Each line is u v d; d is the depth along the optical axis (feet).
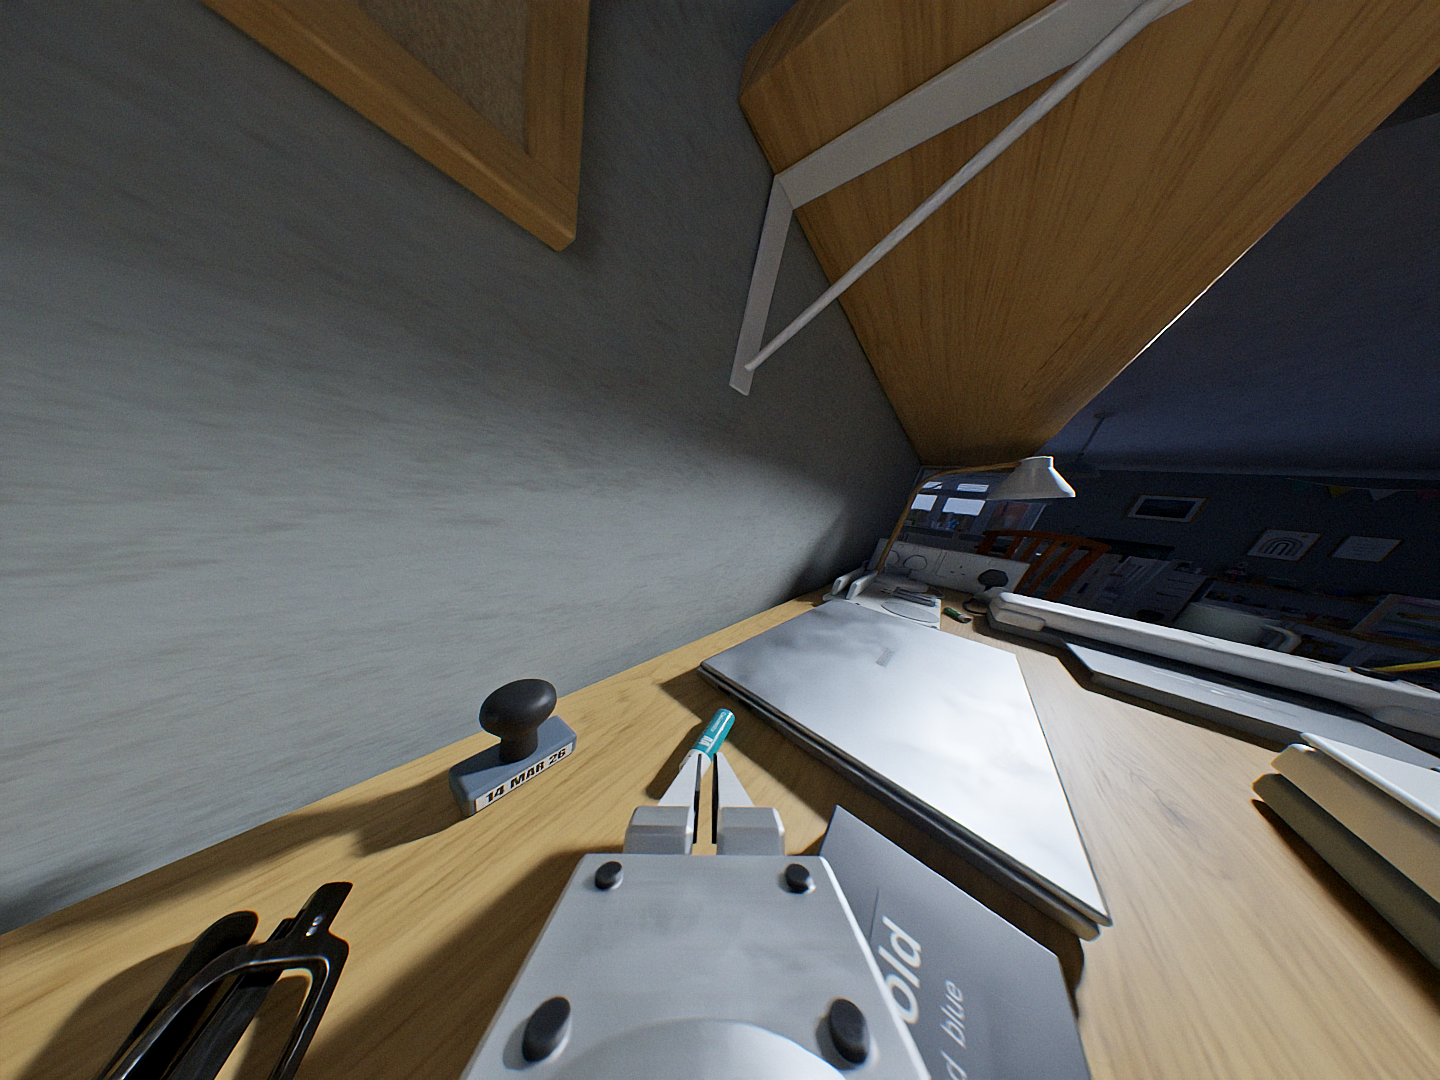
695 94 0.483
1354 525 9.566
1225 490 10.912
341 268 0.310
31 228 0.215
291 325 0.301
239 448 0.305
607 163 0.434
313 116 0.272
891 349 1.218
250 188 0.264
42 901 0.318
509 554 0.533
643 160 0.465
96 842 0.329
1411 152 2.481
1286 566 10.334
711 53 0.478
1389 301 3.787
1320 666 1.070
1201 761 0.731
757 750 0.583
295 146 0.271
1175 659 1.207
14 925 0.311
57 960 0.261
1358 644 6.594
